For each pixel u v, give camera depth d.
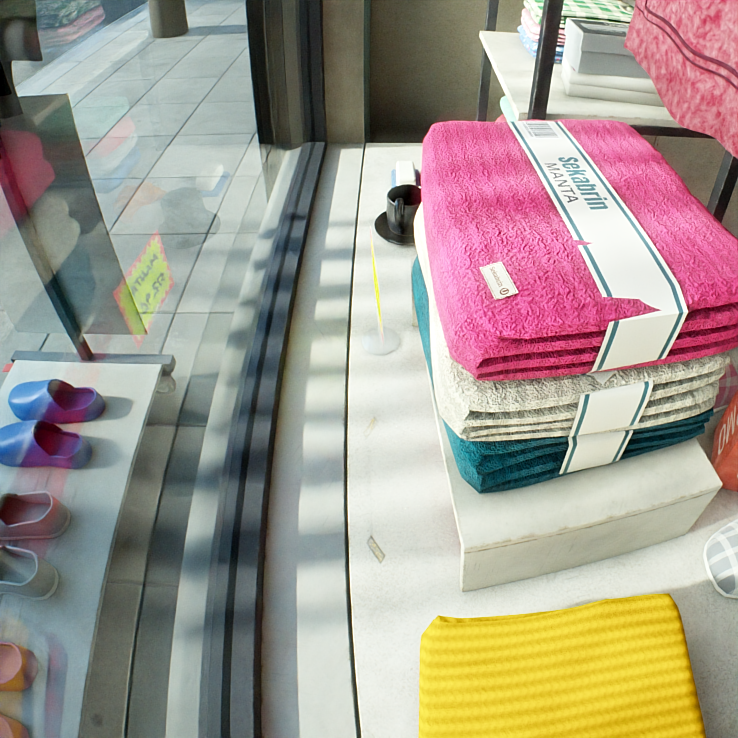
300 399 0.721
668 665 0.404
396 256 1.032
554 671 0.391
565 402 0.446
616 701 0.371
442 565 0.562
